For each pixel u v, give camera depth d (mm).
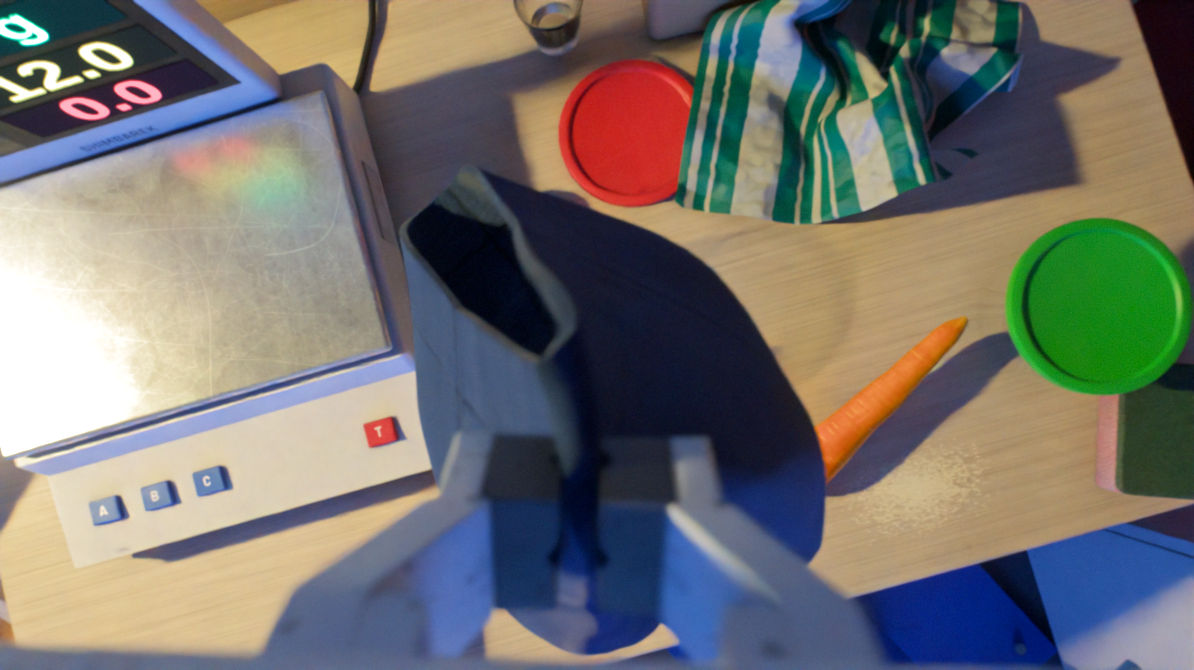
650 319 179
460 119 607
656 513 92
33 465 537
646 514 92
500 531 93
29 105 449
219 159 523
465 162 605
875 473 576
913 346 580
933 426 576
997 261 580
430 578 84
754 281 588
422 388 251
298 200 519
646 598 98
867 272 584
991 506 571
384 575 77
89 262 524
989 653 1377
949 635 1382
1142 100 580
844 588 573
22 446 520
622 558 95
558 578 99
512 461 98
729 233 591
